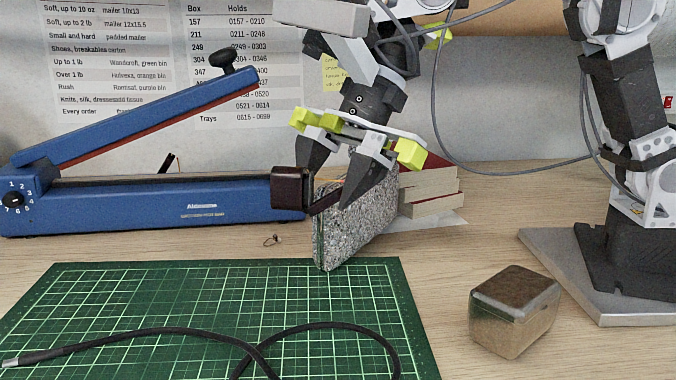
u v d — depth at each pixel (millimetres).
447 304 596
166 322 552
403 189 807
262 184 770
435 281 643
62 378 474
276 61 989
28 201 714
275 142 1048
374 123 532
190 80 978
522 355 515
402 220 813
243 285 623
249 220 778
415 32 485
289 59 992
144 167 1025
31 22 906
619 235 624
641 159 573
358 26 420
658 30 798
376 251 715
